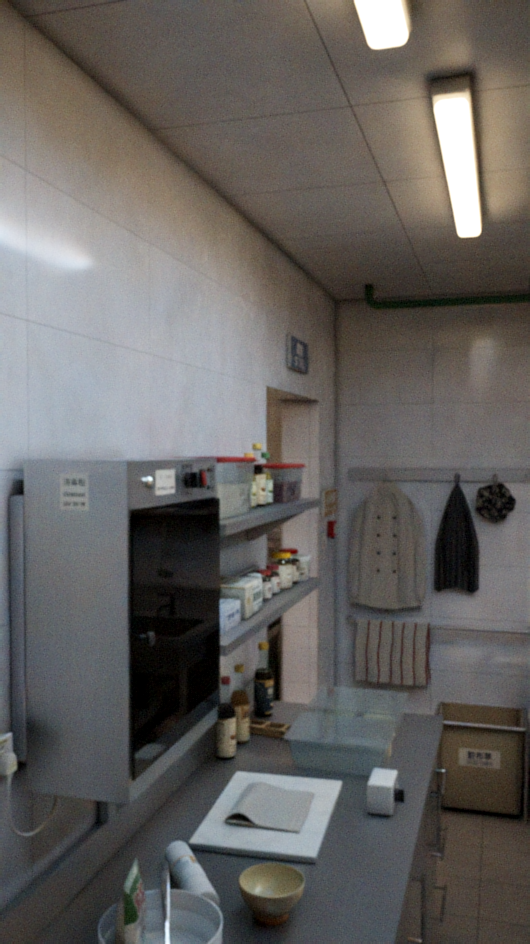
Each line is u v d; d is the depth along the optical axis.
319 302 4.281
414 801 2.300
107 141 1.973
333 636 4.721
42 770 1.590
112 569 1.534
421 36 1.703
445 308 4.230
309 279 4.054
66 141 1.788
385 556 4.573
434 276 4.059
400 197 2.789
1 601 1.569
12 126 1.591
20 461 1.627
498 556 4.491
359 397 4.677
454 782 4.122
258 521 2.312
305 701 4.358
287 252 3.564
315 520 4.311
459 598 4.556
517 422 4.440
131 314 2.109
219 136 2.245
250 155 2.390
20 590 1.586
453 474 4.532
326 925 1.700
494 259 3.698
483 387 4.484
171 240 2.360
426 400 4.572
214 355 2.722
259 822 2.108
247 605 2.356
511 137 2.254
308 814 2.173
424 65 1.831
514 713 4.325
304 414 4.309
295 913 1.744
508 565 4.477
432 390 4.561
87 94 1.876
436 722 2.966
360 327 4.662
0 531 1.564
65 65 1.781
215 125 2.169
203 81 1.910
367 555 4.608
